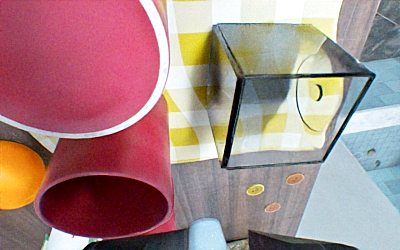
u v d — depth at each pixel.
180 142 0.263
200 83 0.217
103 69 0.092
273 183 0.341
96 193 0.197
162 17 0.082
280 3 0.180
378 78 1.336
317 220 0.723
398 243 0.656
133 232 0.180
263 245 0.135
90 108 0.103
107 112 0.105
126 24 0.082
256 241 0.147
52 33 0.081
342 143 0.918
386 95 1.230
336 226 0.705
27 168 0.217
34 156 0.228
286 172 0.328
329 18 0.192
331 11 0.188
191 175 0.306
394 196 1.549
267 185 0.343
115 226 0.184
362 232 0.686
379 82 1.312
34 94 0.095
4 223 0.324
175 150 0.270
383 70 1.383
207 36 0.189
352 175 0.817
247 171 0.315
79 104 0.101
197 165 0.294
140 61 0.092
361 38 0.209
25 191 0.217
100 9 0.078
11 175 0.207
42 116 0.102
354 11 0.192
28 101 0.097
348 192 0.776
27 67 0.088
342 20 0.196
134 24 0.082
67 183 0.181
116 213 0.192
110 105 0.103
